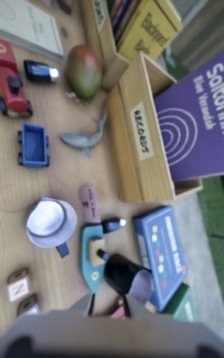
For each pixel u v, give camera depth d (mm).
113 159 431
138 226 407
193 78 343
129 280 273
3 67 229
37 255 263
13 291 208
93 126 411
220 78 305
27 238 258
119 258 341
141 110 310
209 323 2068
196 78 338
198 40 3054
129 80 330
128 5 355
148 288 302
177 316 421
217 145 320
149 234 401
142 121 311
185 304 460
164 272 413
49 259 274
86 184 359
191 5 2224
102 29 382
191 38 2977
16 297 209
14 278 219
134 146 343
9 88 222
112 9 397
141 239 403
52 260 277
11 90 223
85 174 363
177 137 384
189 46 3155
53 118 335
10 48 230
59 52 359
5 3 293
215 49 3363
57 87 357
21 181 268
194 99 346
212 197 3211
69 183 330
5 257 233
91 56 323
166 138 407
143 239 395
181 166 383
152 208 521
